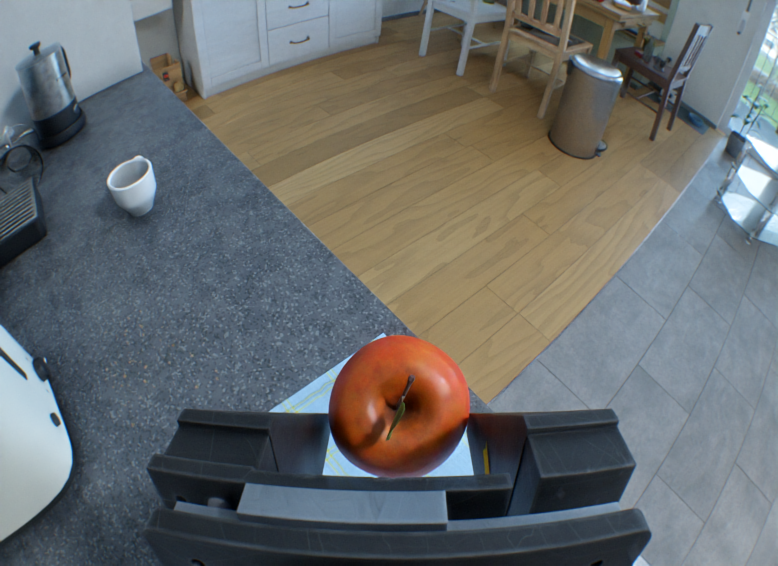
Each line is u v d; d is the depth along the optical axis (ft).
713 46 8.029
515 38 7.490
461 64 8.697
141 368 1.255
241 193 1.754
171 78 7.339
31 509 0.839
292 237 1.618
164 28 7.204
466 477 0.279
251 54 7.869
